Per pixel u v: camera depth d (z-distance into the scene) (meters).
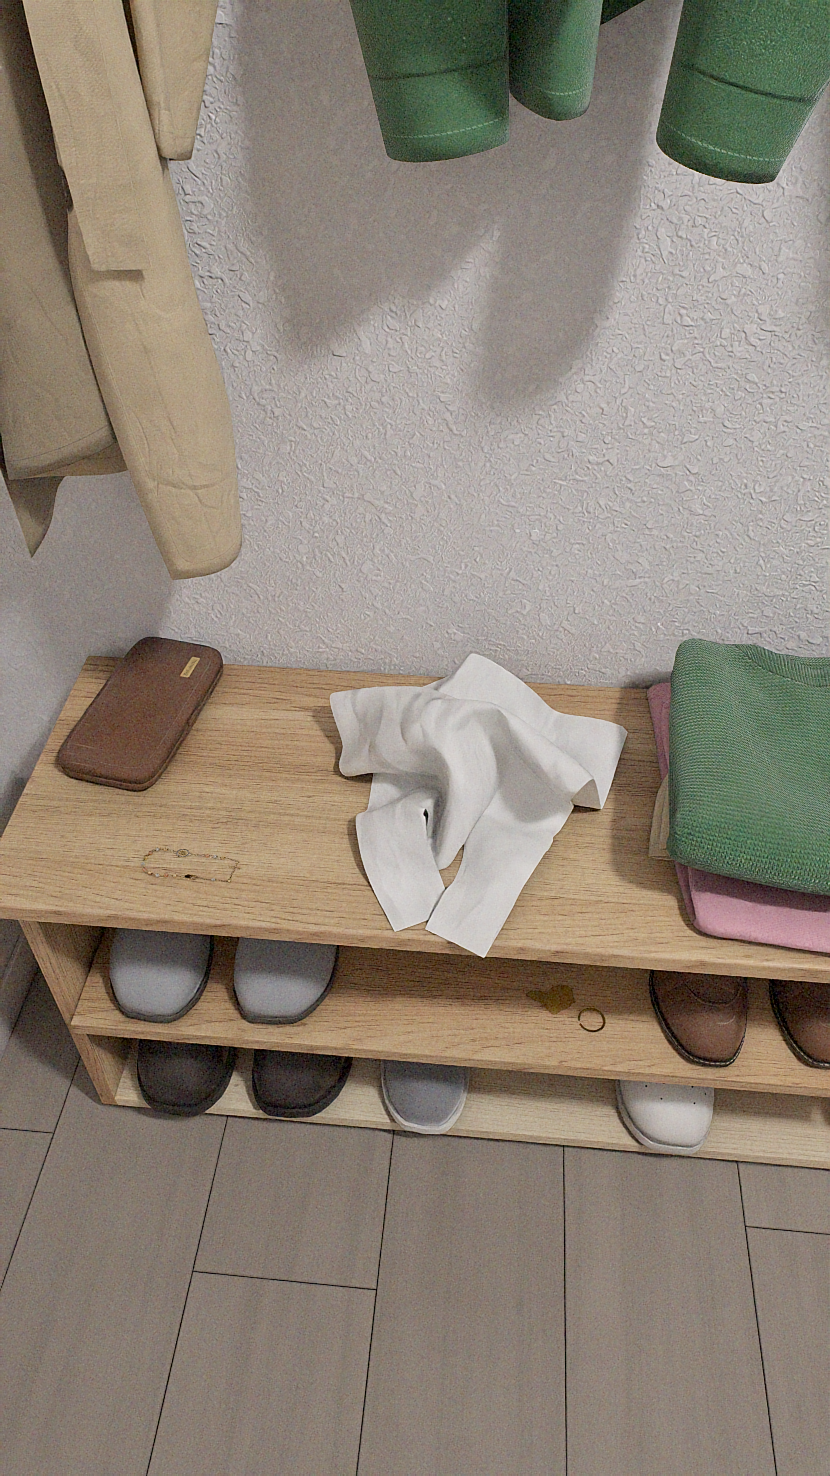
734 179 0.598
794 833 0.793
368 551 0.987
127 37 0.581
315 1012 1.045
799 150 0.719
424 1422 0.997
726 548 0.948
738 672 0.936
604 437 0.883
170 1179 1.160
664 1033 1.028
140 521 0.987
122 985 1.018
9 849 0.915
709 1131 1.158
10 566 1.040
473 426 0.887
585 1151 1.181
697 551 0.953
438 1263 1.098
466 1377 1.024
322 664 1.093
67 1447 0.984
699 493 0.912
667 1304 1.070
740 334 0.811
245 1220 1.129
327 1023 1.036
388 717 0.917
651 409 0.861
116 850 0.914
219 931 0.870
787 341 0.811
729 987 1.004
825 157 0.720
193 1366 1.031
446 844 0.886
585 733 0.999
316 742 1.007
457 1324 1.057
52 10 0.553
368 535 0.974
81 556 1.023
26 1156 1.178
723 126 0.580
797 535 0.932
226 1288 1.081
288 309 0.830
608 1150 1.182
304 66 0.710
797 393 0.840
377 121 0.730
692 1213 1.133
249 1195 1.148
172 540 0.803
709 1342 1.045
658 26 0.676
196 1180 1.159
